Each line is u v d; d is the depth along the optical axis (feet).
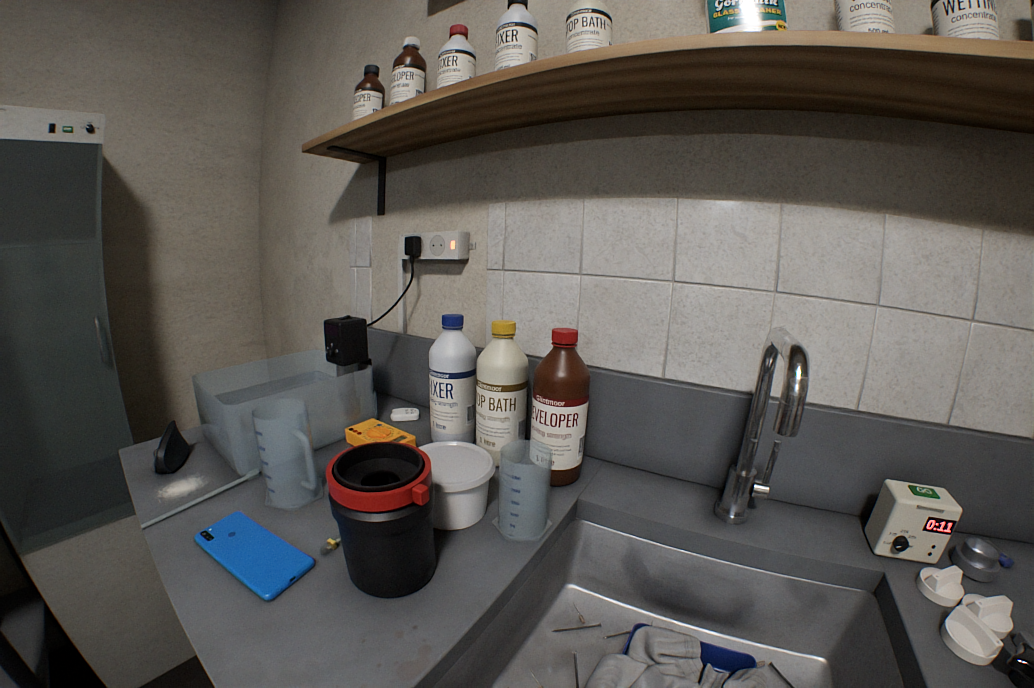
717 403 1.680
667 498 1.679
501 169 2.188
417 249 2.442
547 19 1.831
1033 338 0.813
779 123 1.351
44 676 1.265
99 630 1.850
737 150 1.487
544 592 1.550
